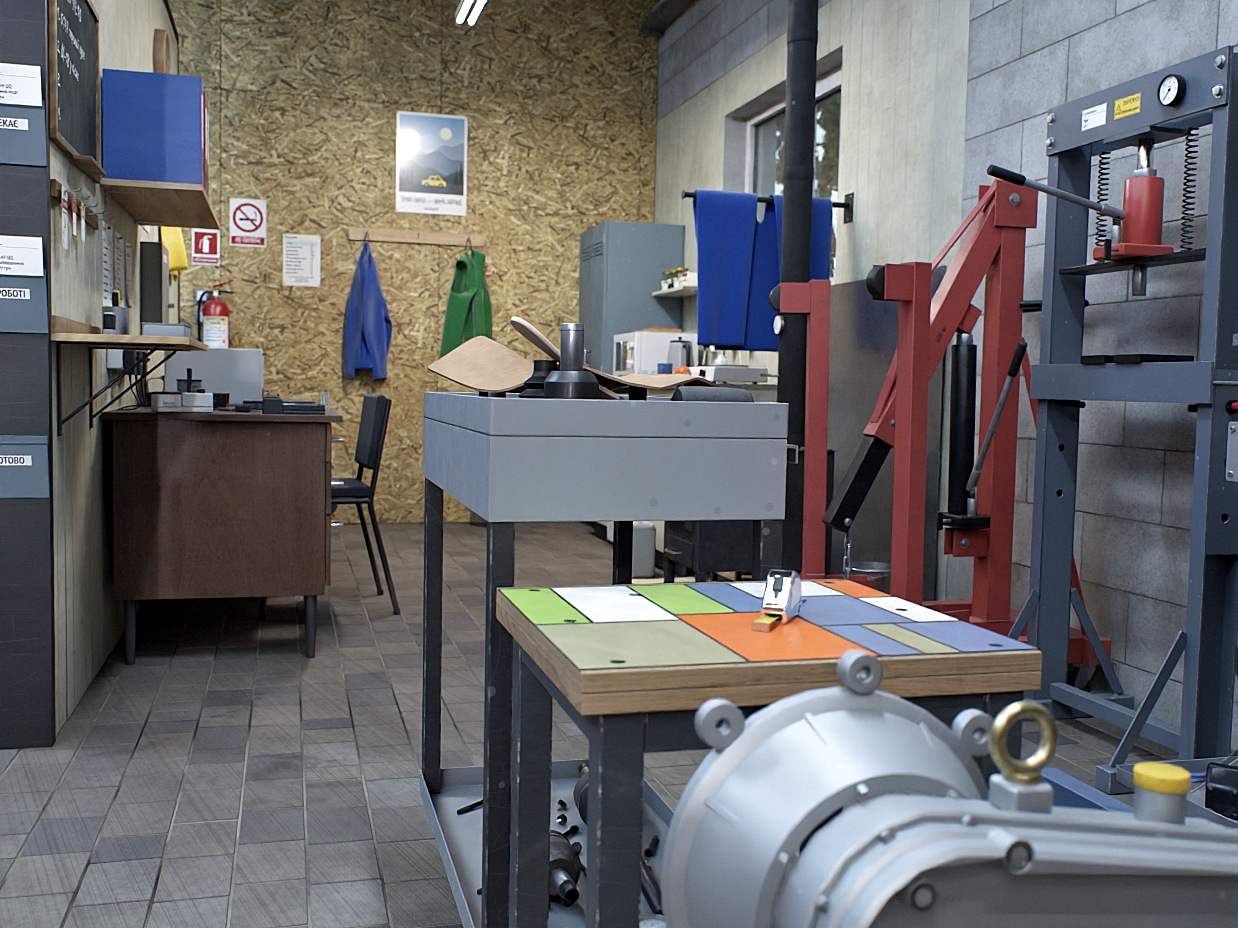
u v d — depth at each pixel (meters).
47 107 2.660
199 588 3.550
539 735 1.360
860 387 4.740
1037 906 0.765
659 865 1.807
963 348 3.436
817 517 3.665
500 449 1.401
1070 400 3.088
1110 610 3.348
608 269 6.828
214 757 2.690
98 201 3.400
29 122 2.615
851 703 0.881
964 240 3.473
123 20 3.902
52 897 1.951
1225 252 2.578
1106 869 0.751
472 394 2.095
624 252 6.846
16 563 2.693
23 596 2.701
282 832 2.253
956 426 3.460
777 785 0.826
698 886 0.841
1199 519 2.586
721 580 5.332
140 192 3.548
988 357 3.499
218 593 3.565
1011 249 3.445
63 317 2.882
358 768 2.637
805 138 4.395
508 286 7.301
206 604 4.498
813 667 1.039
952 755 0.893
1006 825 0.777
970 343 3.448
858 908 0.717
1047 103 3.631
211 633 3.992
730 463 1.481
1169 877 0.792
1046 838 0.767
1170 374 2.648
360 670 3.528
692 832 0.852
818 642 1.118
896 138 4.534
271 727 2.933
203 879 2.034
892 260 4.560
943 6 4.211
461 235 7.186
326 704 3.151
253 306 6.906
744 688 1.023
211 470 3.536
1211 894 0.802
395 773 2.608
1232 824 1.859
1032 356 3.701
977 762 1.116
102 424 3.489
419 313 7.167
